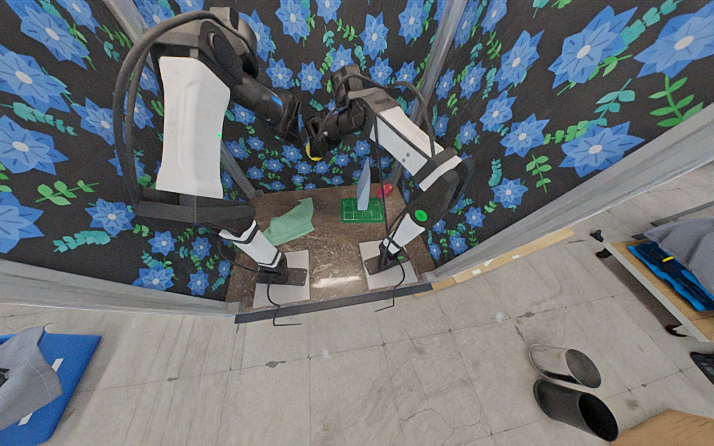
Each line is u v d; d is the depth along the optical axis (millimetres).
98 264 268
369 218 793
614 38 202
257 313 554
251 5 367
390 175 910
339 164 792
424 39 463
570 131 254
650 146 172
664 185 2193
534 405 945
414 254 692
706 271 1017
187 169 208
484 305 1266
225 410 908
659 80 177
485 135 393
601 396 966
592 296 1315
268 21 392
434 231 639
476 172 430
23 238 199
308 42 433
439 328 1172
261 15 382
